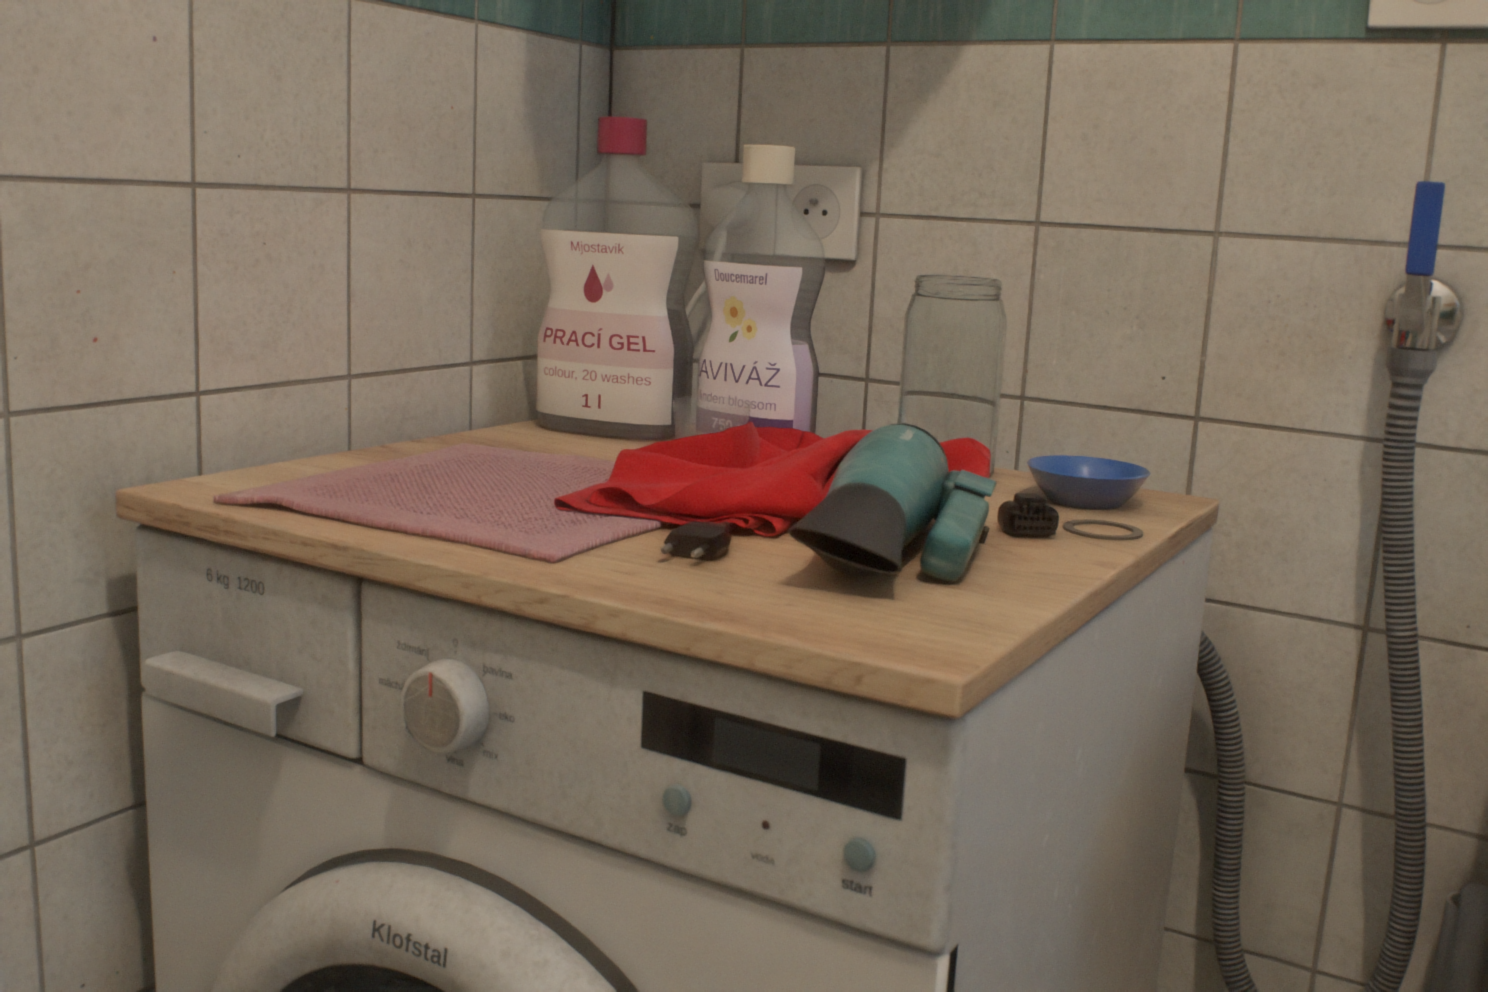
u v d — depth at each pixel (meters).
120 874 1.021
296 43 1.053
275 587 0.868
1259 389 1.120
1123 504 1.029
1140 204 1.147
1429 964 1.114
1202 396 1.144
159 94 0.958
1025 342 1.216
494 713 0.788
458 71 1.207
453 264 1.237
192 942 0.975
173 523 0.898
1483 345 1.032
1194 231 1.129
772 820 0.702
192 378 1.016
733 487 0.893
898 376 1.280
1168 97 1.123
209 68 0.990
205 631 0.910
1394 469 1.018
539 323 1.352
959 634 0.697
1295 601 1.129
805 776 0.687
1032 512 0.919
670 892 0.748
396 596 0.815
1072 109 1.164
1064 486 1.008
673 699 0.722
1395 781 1.045
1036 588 0.791
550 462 1.069
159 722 0.956
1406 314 0.977
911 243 1.255
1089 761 0.854
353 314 1.143
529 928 0.781
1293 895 1.163
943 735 0.647
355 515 0.862
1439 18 1.007
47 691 0.948
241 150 1.024
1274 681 1.146
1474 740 1.074
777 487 0.890
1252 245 1.107
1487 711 1.066
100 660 0.982
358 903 0.815
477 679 0.788
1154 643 0.961
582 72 1.353
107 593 0.979
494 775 0.796
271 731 0.851
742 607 0.726
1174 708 1.052
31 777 0.946
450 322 1.244
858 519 0.759
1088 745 0.846
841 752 0.675
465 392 1.274
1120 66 1.139
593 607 0.731
